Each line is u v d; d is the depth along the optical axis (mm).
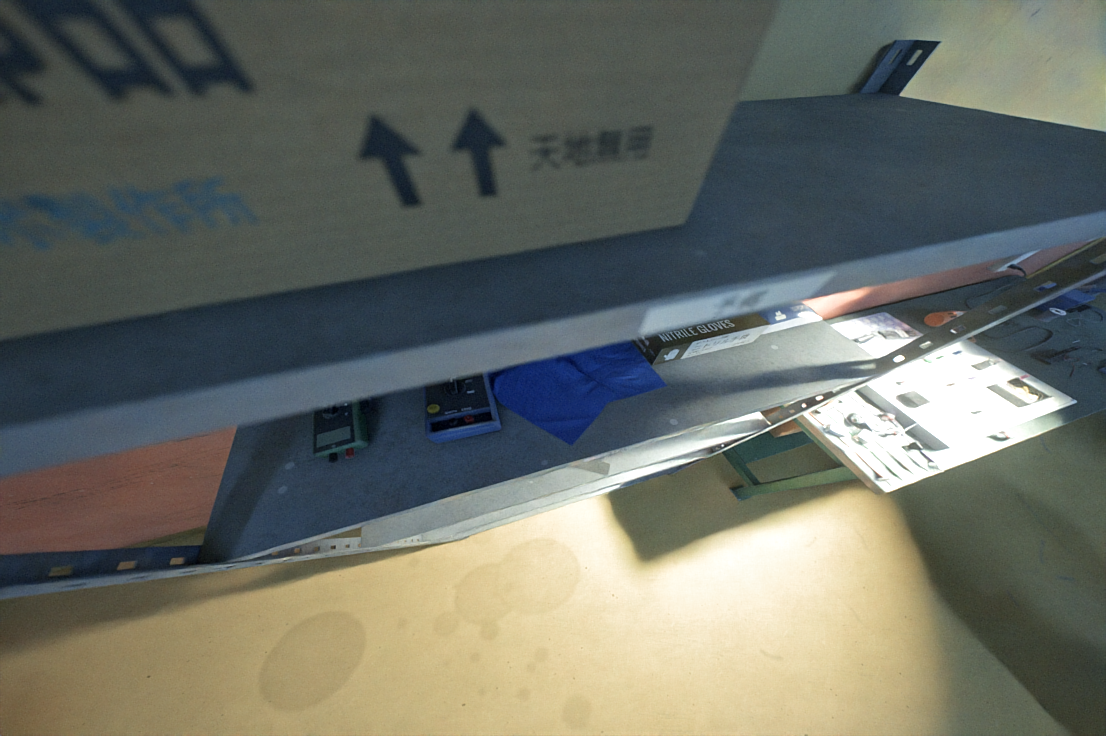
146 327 131
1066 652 1191
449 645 1205
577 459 464
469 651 1193
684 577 1347
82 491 855
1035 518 1500
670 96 125
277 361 119
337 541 634
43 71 75
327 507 420
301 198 115
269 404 129
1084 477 1630
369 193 121
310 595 1306
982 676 1149
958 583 1333
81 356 121
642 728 1067
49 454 117
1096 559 1390
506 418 510
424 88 100
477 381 500
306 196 115
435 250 151
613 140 132
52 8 69
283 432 494
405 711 1092
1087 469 1658
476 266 162
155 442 129
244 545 391
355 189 118
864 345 1215
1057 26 483
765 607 1280
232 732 1061
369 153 110
